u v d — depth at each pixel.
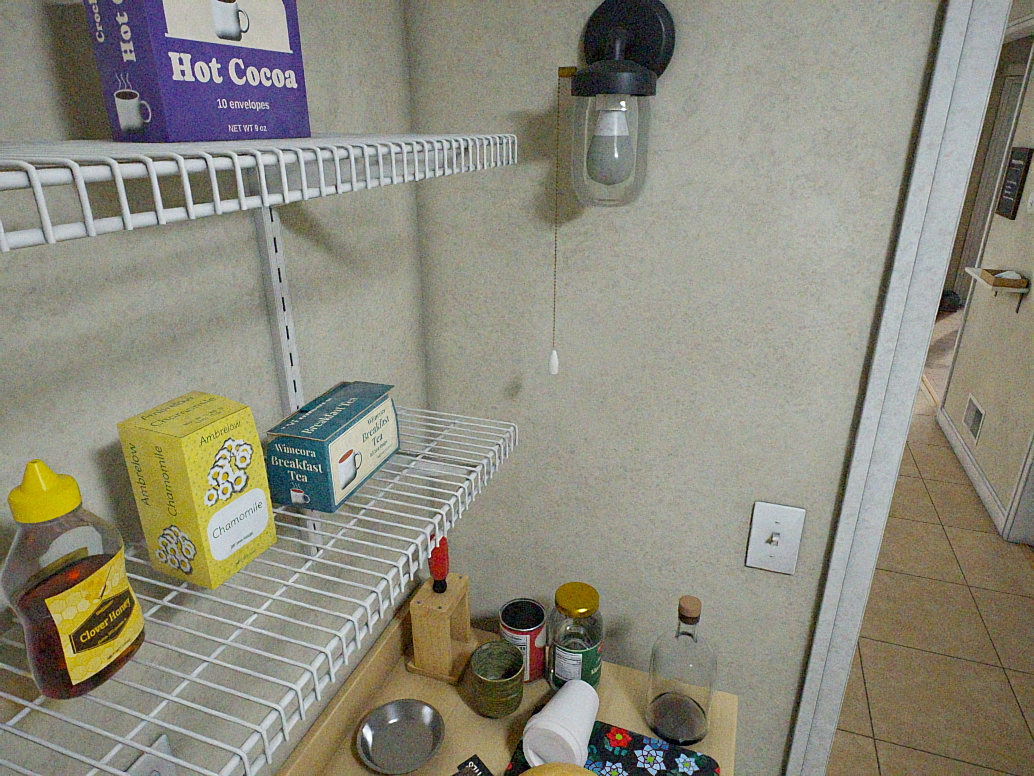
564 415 1.036
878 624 2.465
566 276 0.954
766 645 1.061
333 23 0.757
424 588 1.047
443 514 0.606
